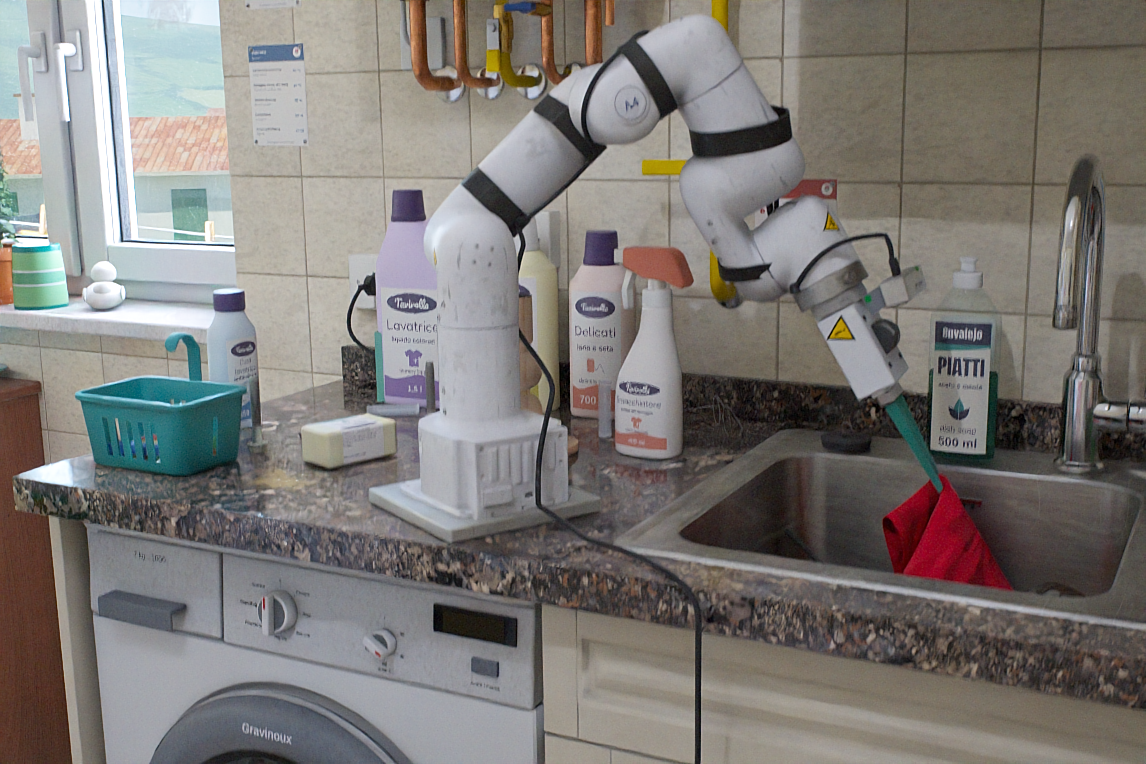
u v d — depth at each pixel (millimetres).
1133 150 1454
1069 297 1223
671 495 1366
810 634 1062
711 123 1287
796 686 1130
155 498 1384
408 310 1773
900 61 1552
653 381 1490
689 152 1695
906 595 1076
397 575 1248
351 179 1949
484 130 1829
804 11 1594
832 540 1520
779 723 1142
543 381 1736
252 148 2023
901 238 1590
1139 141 1449
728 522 1367
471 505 1248
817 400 1656
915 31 1538
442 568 1222
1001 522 1429
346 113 1931
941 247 1569
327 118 1948
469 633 1302
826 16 1583
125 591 1522
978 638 999
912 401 1600
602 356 1689
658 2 1677
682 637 1164
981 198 1538
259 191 2033
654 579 1122
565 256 1806
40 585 2384
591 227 1780
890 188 1585
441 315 1275
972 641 1001
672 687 1179
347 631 1377
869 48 1566
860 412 1633
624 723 1208
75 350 2286
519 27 1775
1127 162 1459
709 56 1262
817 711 1117
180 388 1573
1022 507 1417
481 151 1837
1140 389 1495
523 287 1714
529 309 1528
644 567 1151
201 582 1465
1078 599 1055
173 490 1413
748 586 1102
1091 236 1374
